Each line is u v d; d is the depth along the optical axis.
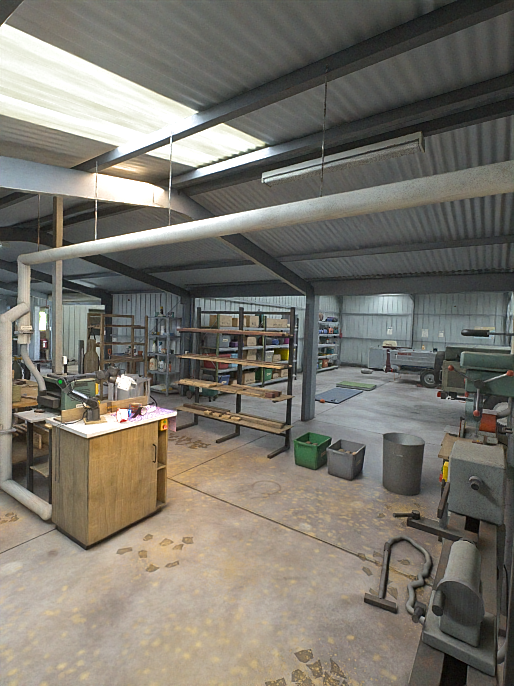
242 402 7.360
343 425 5.891
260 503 3.222
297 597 2.121
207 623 1.915
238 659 1.716
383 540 2.723
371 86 1.865
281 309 11.120
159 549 2.522
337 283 5.774
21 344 3.265
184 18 1.269
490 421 2.680
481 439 2.612
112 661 1.684
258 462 4.180
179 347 8.043
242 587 2.186
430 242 3.911
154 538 2.648
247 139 2.485
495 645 0.804
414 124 2.291
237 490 3.458
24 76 1.537
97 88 1.700
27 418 2.918
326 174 3.009
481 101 2.087
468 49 1.586
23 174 2.312
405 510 3.183
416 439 3.714
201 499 3.258
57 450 2.645
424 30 1.321
